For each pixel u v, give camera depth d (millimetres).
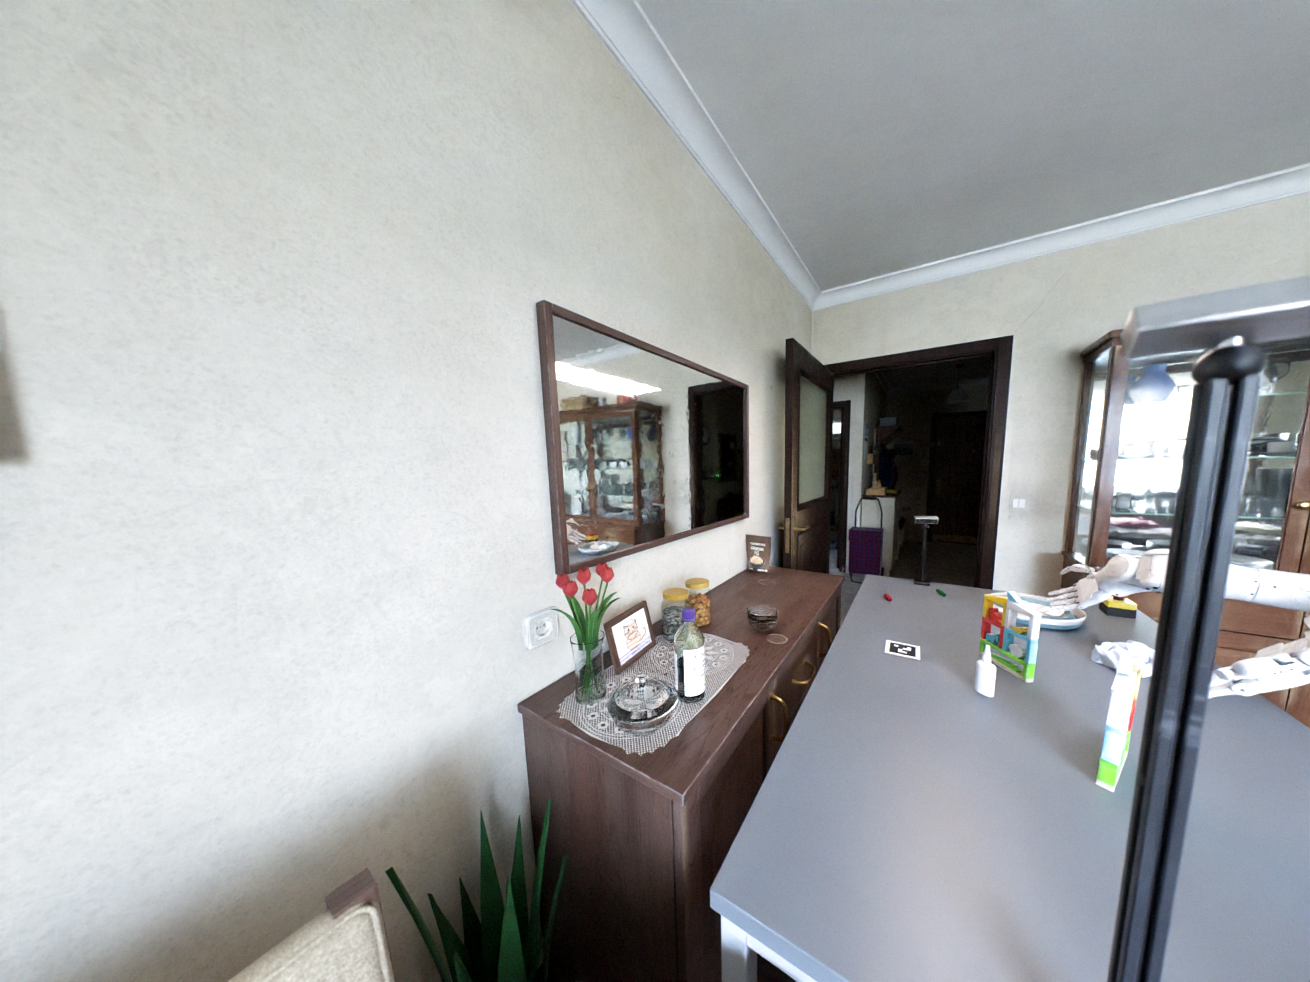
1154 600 1622
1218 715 774
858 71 1109
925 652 1053
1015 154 1423
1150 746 279
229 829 490
